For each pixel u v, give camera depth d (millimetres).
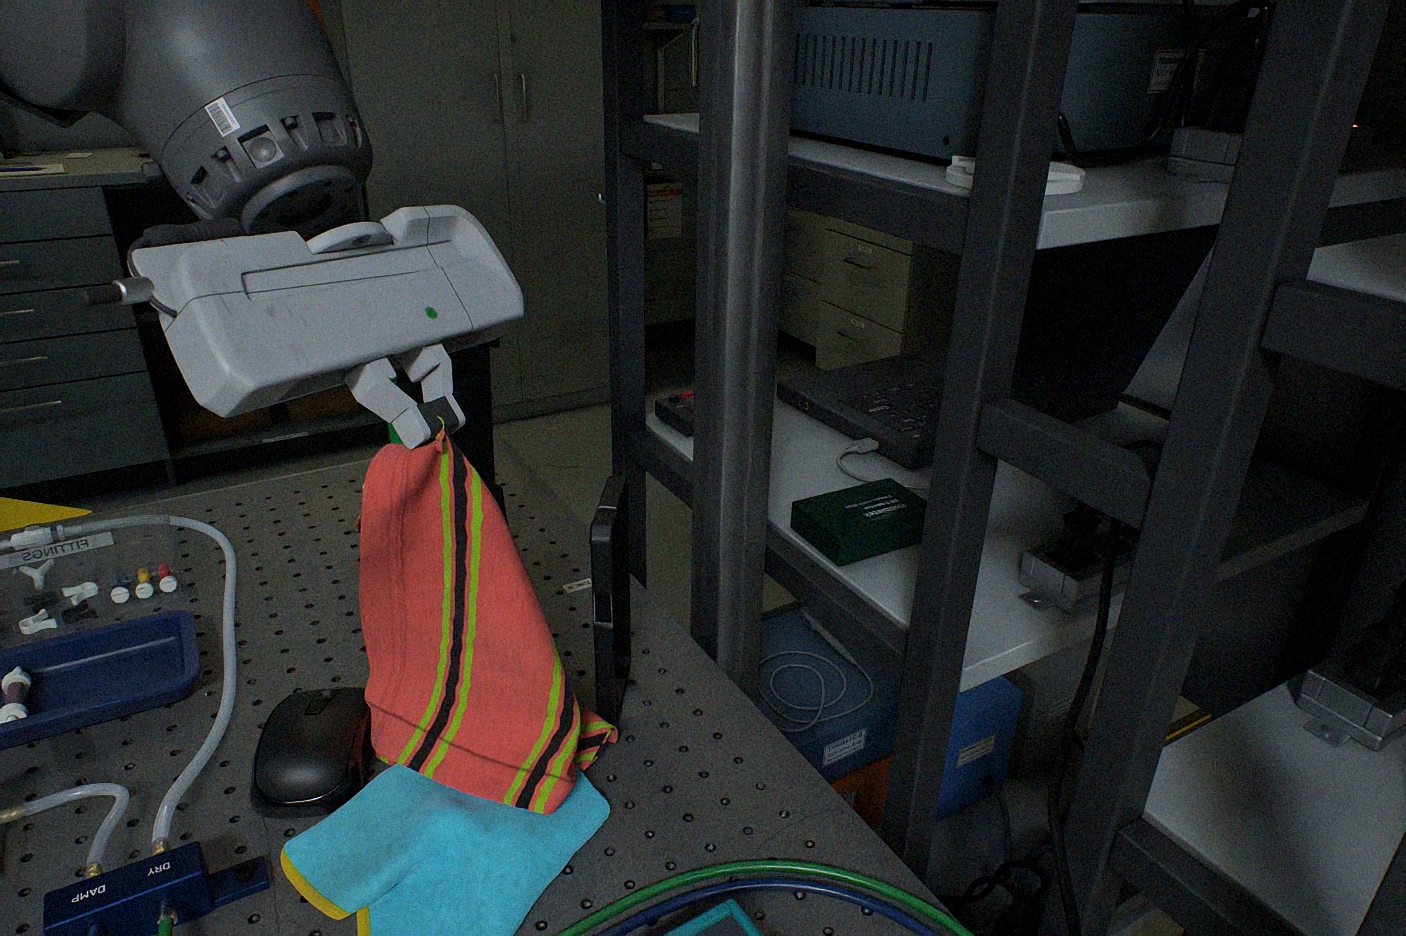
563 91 2931
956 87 640
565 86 2928
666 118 916
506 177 2946
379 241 503
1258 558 847
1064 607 741
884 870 517
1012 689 1147
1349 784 582
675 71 3598
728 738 607
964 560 624
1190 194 596
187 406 2872
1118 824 547
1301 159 384
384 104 2689
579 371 3345
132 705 608
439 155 2819
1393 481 932
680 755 592
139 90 455
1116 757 532
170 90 451
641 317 994
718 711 630
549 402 3355
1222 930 499
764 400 702
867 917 490
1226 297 422
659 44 3507
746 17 576
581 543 820
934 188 604
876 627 720
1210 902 504
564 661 674
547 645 538
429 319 510
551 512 868
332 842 515
